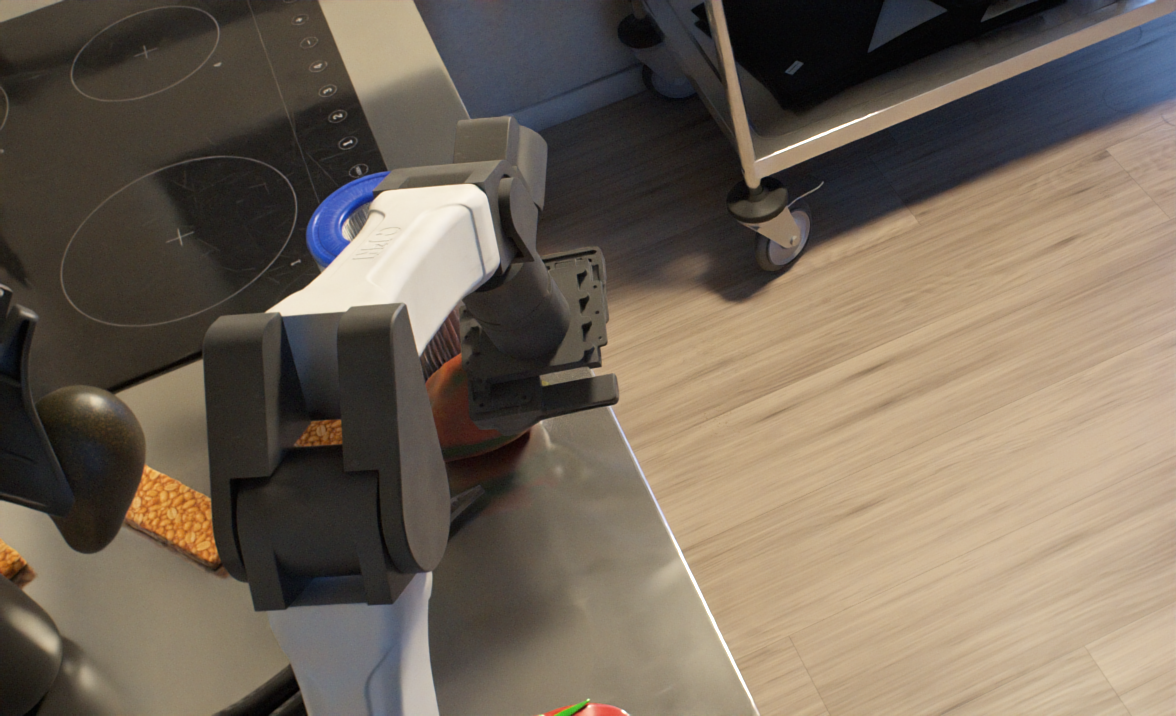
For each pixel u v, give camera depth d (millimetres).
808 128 2306
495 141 992
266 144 1461
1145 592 2007
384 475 702
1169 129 2569
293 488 710
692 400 2319
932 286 2407
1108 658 1952
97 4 1656
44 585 1157
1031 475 2150
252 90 1520
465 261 868
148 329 1316
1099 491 2118
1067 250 2420
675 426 2290
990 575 2054
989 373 2279
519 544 1125
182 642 1107
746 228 2545
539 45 2671
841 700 1962
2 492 853
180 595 1135
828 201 2562
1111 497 2110
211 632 1110
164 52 1581
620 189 2647
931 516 2127
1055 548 2068
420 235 823
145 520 1166
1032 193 2513
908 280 2422
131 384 1283
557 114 2767
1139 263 2383
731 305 2436
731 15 2493
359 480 707
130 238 1397
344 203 1185
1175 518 2075
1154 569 2028
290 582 725
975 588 2044
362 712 734
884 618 2032
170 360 1289
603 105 2796
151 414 1258
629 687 1037
